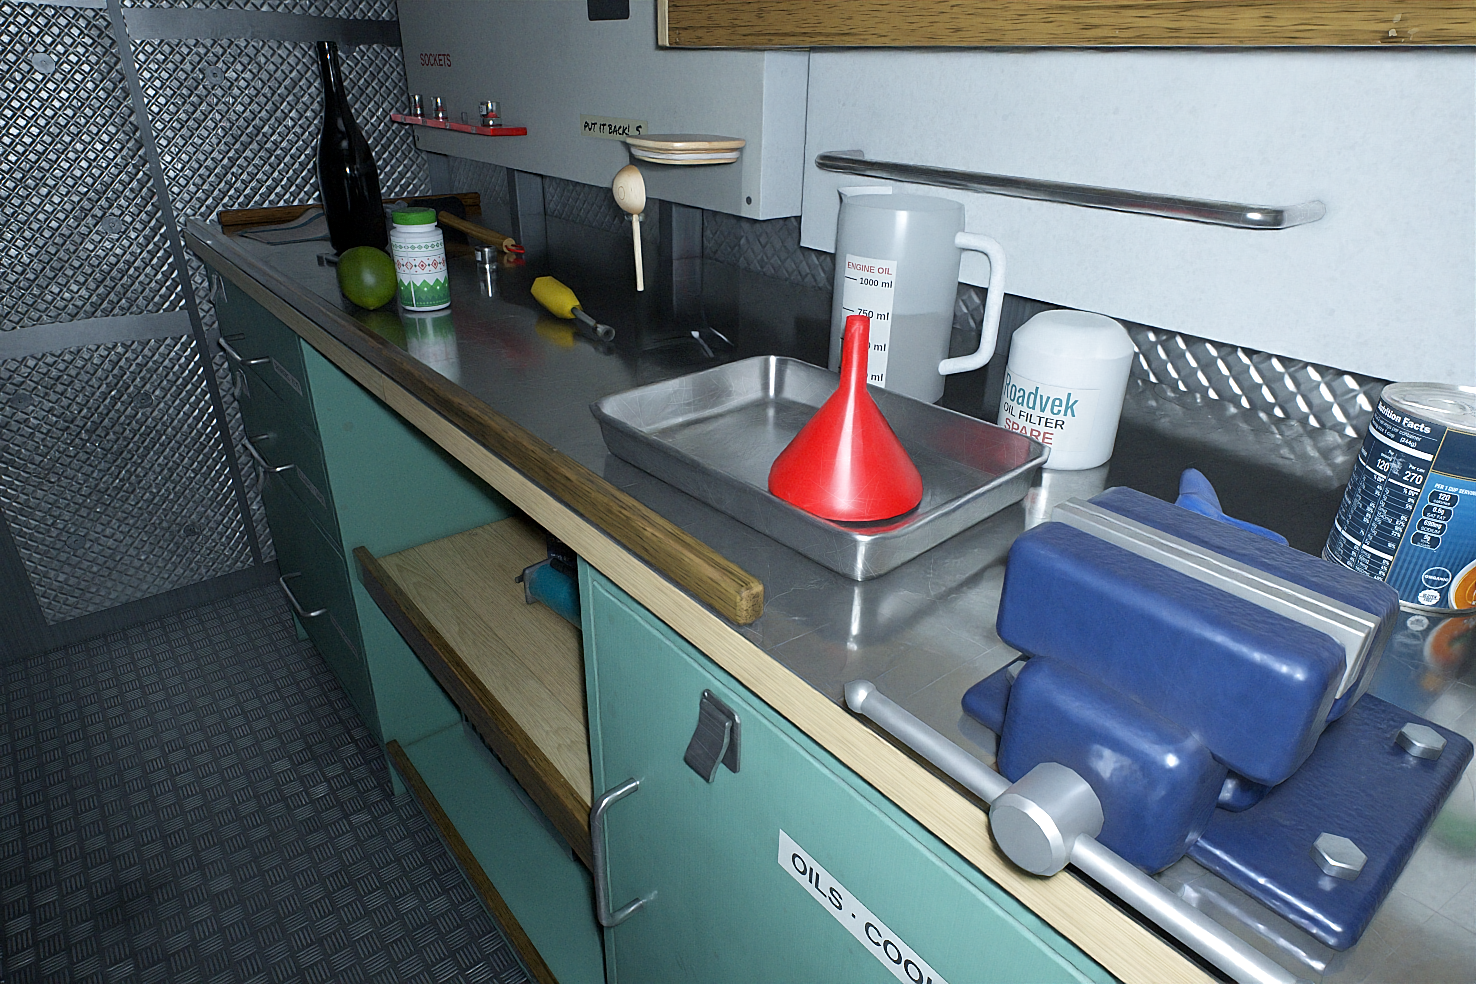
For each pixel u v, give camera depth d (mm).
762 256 1294
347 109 1307
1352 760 378
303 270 1261
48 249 1654
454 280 1223
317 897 1354
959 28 557
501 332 995
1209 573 303
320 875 1391
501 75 1374
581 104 1222
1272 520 611
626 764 700
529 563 1349
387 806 1522
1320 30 413
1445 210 534
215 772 1586
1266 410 812
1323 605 285
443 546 1391
